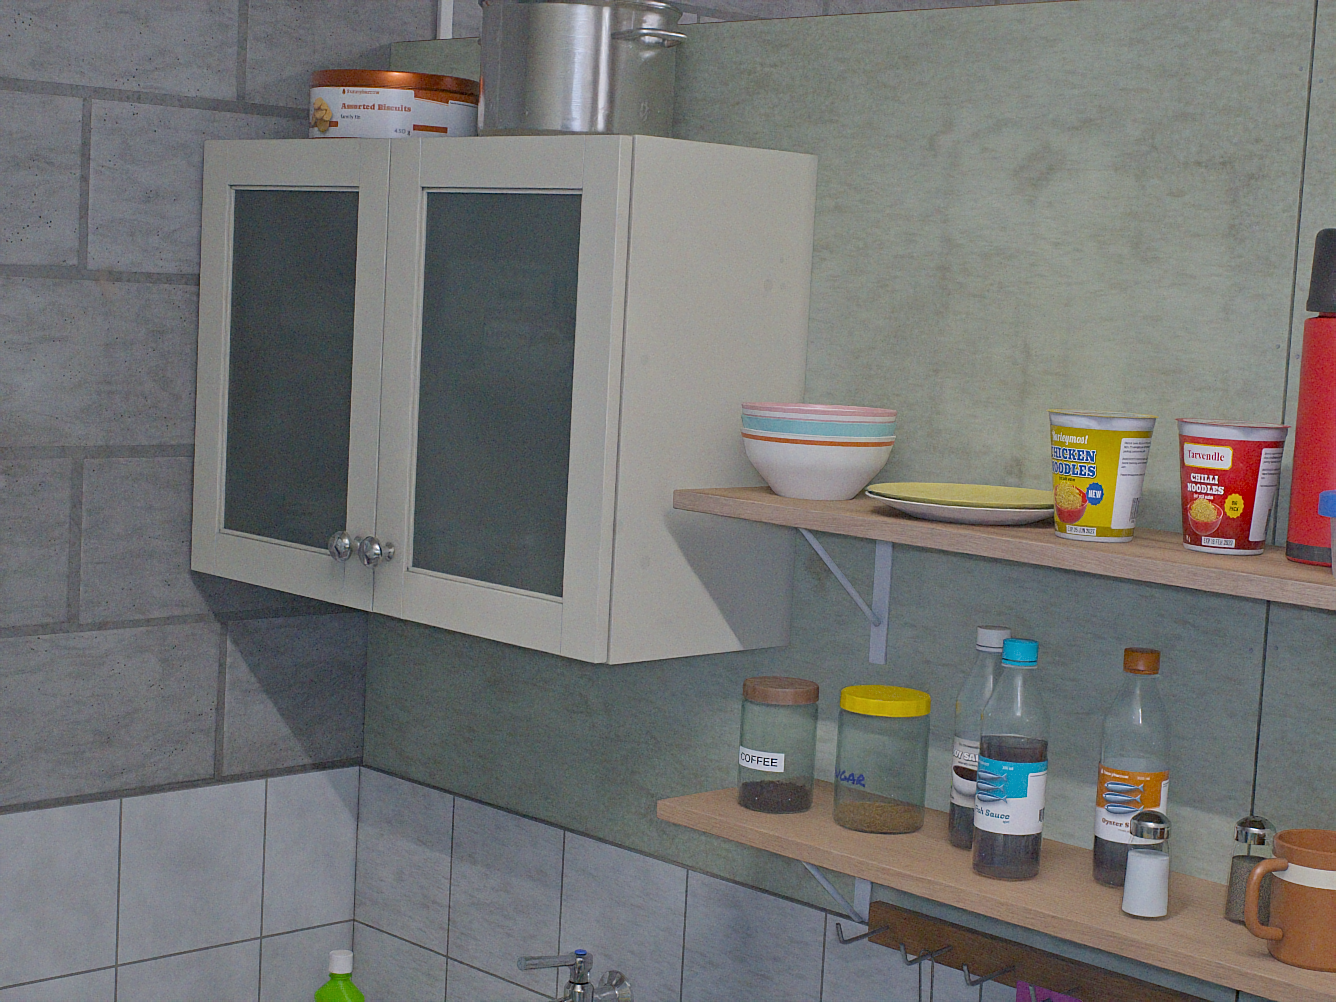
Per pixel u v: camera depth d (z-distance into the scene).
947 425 2.183
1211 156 1.964
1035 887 1.933
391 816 2.818
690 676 2.446
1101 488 1.867
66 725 2.579
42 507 2.529
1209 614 1.981
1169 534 1.976
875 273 2.241
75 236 2.520
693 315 2.191
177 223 2.608
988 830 1.948
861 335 2.257
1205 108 1.967
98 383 2.561
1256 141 1.933
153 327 2.602
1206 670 1.985
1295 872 1.730
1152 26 2.003
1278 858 1.737
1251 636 1.952
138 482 2.610
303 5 2.696
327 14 2.721
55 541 2.544
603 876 2.541
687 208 2.169
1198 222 1.976
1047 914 1.857
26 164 2.470
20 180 2.467
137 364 2.593
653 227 2.141
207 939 2.731
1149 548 1.854
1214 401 1.970
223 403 2.597
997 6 2.123
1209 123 1.965
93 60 2.512
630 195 2.122
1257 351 1.938
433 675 2.767
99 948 2.628
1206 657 1.985
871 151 2.240
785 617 2.330
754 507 2.079
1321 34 1.886
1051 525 2.000
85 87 2.511
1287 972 1.723
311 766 2.826
